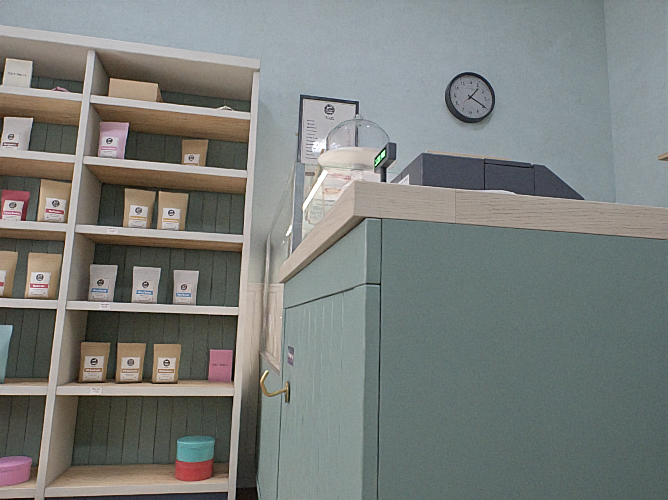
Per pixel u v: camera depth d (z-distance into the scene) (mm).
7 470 1914
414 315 509
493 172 1025
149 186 2449
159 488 1973
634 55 2946
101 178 2338
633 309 562
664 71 2727
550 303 542
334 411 626
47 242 2328
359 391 497
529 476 507
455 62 2942
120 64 2295
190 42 2638
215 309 2121
